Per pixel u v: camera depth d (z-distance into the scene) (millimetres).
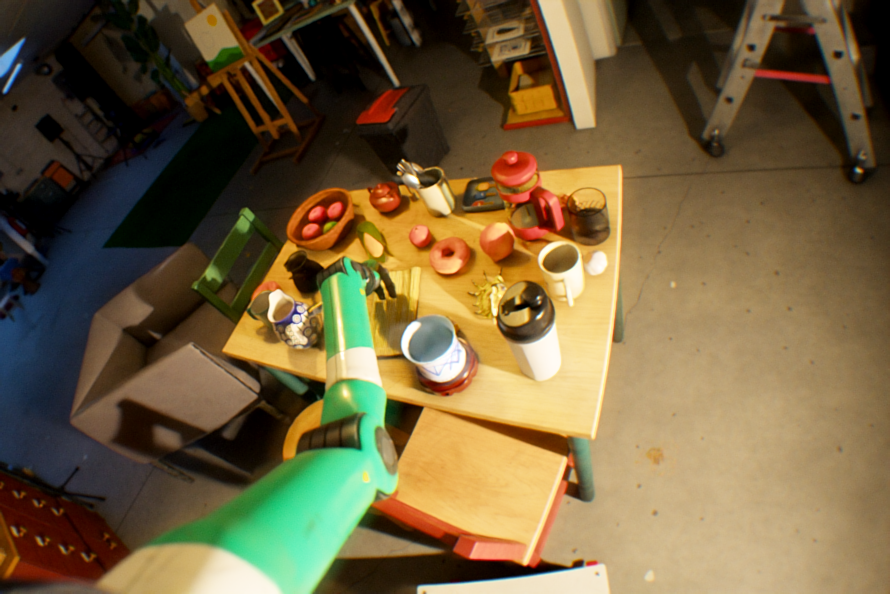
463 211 1103
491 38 2031
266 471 1804
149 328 2059
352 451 414
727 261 1135
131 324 2057
